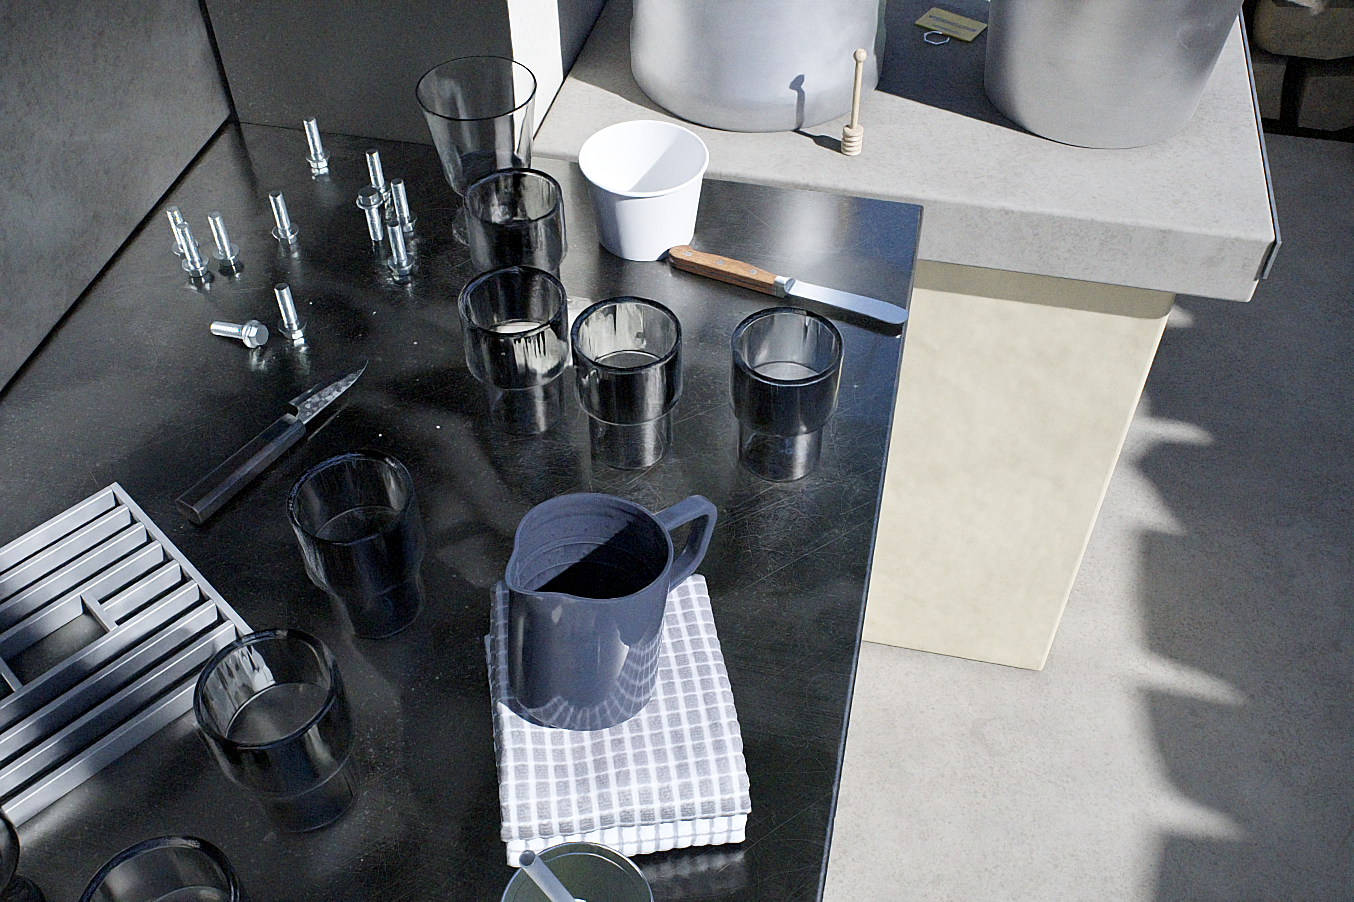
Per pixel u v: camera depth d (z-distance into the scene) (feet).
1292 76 8.931
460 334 3.601
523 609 2.286
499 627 2.616
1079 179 4.085
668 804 2.398
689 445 3.300
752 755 2.687
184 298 3.719
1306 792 5.397
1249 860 5.193
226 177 4.132
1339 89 8.573
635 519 2.440
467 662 2.852
